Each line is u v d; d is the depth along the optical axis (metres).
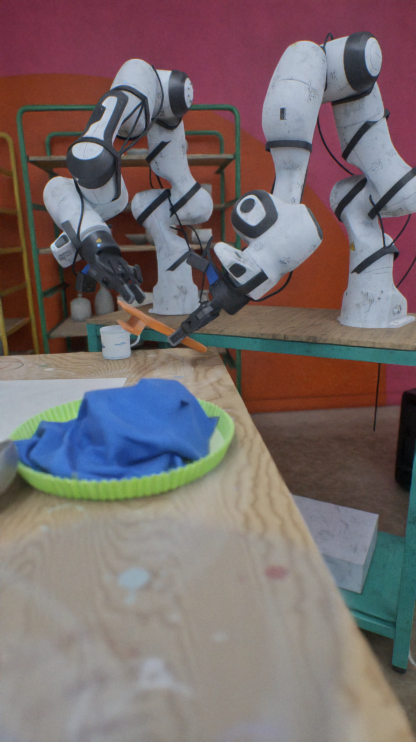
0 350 1.665
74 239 0.989
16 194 2.636
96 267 0.946
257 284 0.872
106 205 1.046
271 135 0.949
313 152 2.792
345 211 1.243
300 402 3.207
